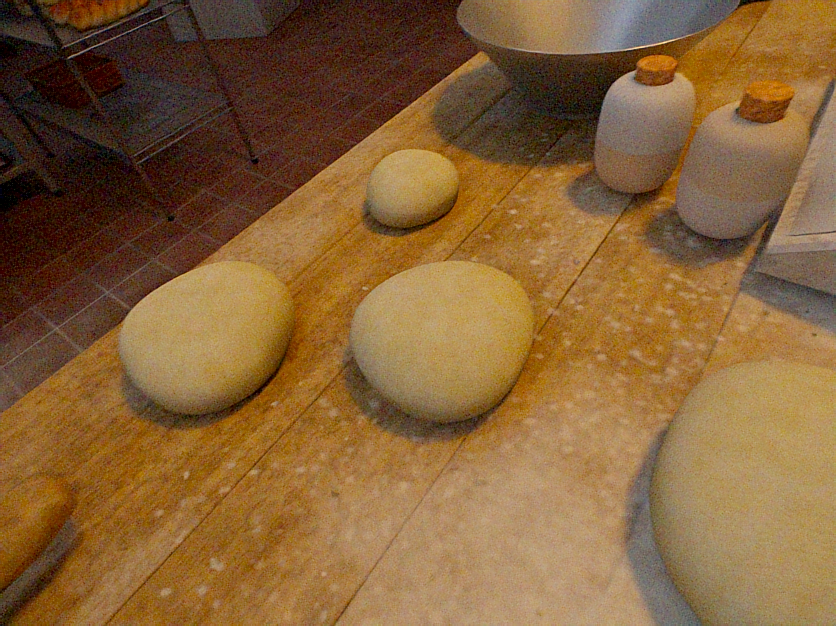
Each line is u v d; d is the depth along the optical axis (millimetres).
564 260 299
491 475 217
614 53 311
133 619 197
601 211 324
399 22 3215
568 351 254
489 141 400
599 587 183
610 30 444
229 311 249
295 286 316
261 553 208
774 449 156
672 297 269
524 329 231
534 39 453
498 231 325
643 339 253
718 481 160
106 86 2221
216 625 192
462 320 219
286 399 258
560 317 270
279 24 3523
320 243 342
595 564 188
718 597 151
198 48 3414
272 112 2573
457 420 228
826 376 169
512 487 211
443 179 328
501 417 235
